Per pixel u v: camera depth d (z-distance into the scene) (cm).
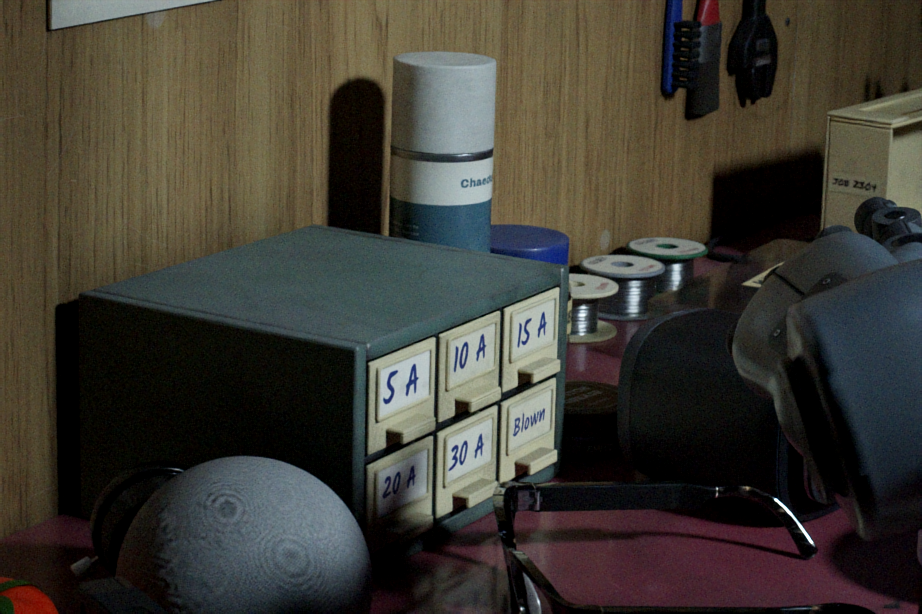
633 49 148.7
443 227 114.6
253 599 79.6
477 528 101.7
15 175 95.6
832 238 79.6
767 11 168.3
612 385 116.9
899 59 195.9
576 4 140.8
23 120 95.7
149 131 103.8
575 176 143.1
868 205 85.6
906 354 60.3
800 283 77.9
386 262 107.0
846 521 105.0
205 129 107.7
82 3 98.0
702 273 153.5
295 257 107.0
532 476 107.2
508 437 104.2
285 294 99.9
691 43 151.7
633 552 99.7
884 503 60.6
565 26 139.8
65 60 97.8
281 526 80.9
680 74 152.3
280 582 80.0
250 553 80.0
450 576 95.6
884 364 60.3
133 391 97.4
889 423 59.9
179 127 105.8
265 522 80.8
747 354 77.9
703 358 104.9
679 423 105.3
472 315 100.3
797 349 62.7
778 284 79.1
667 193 155.9
